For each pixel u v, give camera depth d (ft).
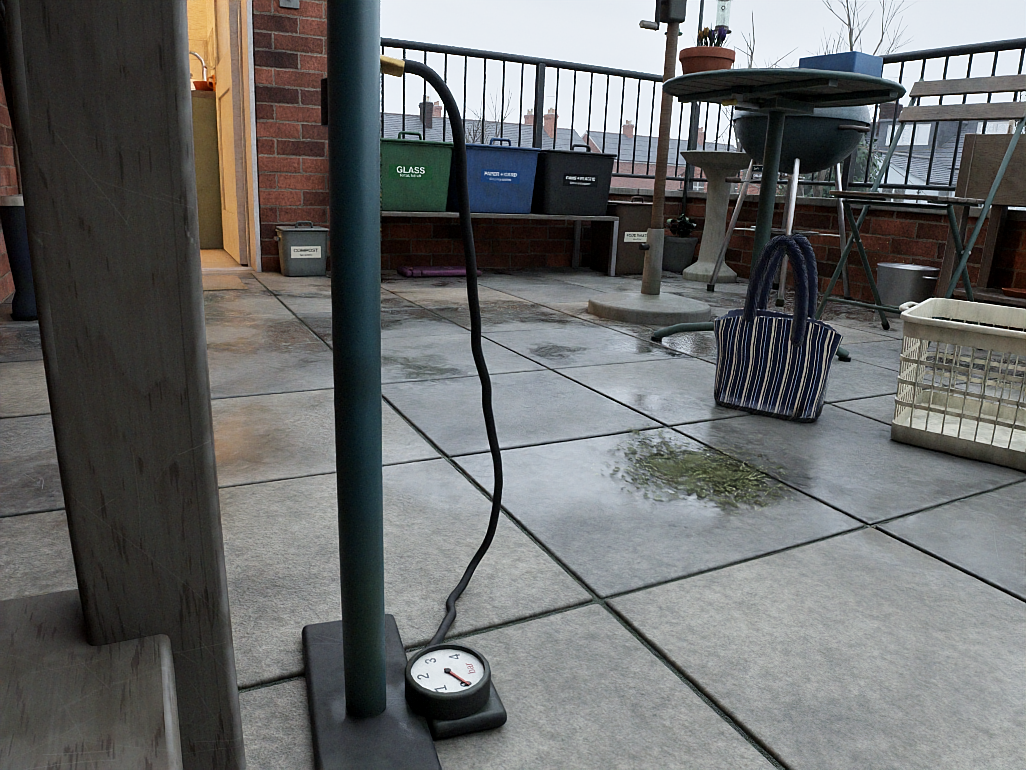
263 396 4.661
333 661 2.036
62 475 0.675
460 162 1.732
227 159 12.367
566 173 11.212
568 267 13.091
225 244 13.411
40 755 0.580
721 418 4.650
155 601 0.744
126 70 0.607
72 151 0.605
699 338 7.160
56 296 0.629
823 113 8.914
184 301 0.681
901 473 3.799
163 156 0.639
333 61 1.397
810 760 1.796
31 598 0.802
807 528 3.117
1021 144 7.436
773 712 1.971
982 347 3.868
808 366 4.491
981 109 6.763
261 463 3.570
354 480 1.634
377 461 1.653
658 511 3.233
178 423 0.708
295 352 5.861
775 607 2.493
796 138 9.170
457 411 4.527
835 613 2.465
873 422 4.675
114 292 0.651
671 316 7.751
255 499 3.162
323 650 2.083
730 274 11.859
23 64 0.572
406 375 5.309
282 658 2.114
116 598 0.724
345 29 1.371
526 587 2.565
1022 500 3.483
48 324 0.633
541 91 12.298
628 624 2.390
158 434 0.702
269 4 9.818
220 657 0.794
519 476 3.561
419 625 2.313
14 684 0.662
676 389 5.251
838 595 2.581
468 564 2.705
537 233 12.709
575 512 3.190
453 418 4.389
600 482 3.530
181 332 0.687
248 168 10.673
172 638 0.763
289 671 2.060
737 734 1.888
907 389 4.550
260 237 10.621
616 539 2.957
